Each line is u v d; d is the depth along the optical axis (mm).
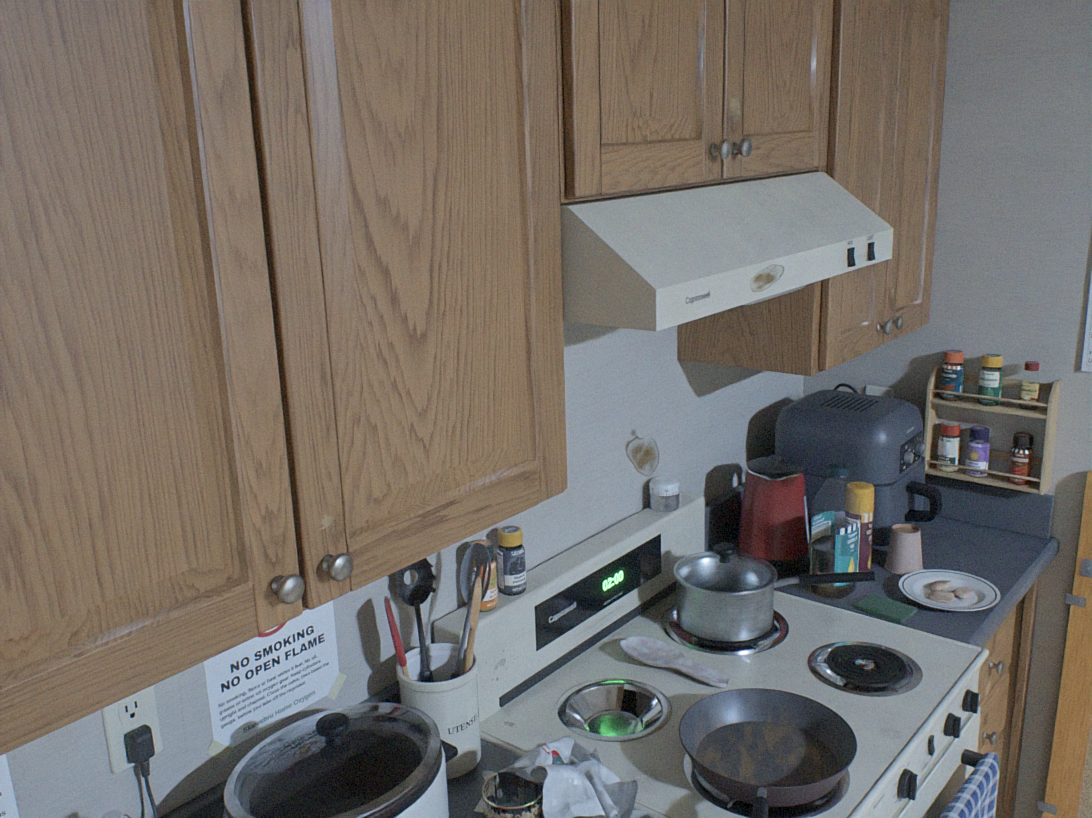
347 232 1044
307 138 988
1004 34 2209
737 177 1673
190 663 969
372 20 1031
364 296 1072
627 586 2011
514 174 1235
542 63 1235
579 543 1999
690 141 1514
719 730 1645
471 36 1140
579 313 1354
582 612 1901
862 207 1841
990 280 2340
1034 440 2358
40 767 1205
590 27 1296
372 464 1114
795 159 1778
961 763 1877
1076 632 2335
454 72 1127
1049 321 2281
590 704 1796
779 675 1830
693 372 2245
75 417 850
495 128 1190
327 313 1037
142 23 847
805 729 1636
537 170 1256
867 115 1984
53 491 845
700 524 2210
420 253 1125
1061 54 2149
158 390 905
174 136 889
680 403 2221
